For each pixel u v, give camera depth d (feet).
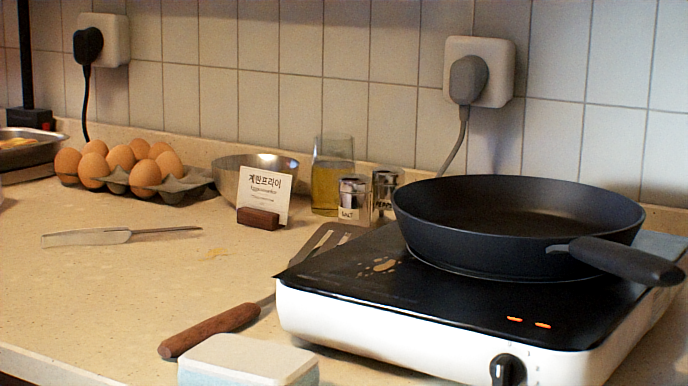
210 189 4.512
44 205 4.161
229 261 3.445
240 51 4.528
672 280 1.951
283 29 4.370
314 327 2.593
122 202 4.239
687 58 3.435
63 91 5.247
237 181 4.020
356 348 2.539
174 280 3.229
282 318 2.664
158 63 4.826
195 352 2.413
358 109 4.236
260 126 4.551
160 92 4.857
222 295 3.095
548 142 3.786
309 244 3.350
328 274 2.696
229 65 4.581
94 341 2.702
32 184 4.538
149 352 2.635
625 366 2.605
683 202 3.544
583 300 2.527
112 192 4.415
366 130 4.235
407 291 2.570
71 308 2.951
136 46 4.885
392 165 3.966
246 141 4.616
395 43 4.070
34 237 3.685
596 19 3.586
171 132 4.870
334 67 4.261
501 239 2.588
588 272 2.755
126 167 4.524
